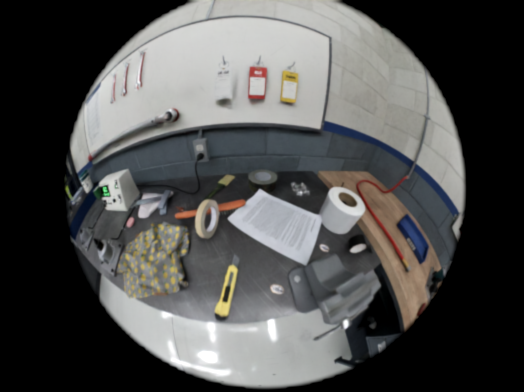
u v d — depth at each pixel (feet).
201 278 0.740
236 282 0.769
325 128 1.889
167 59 0.587
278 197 1.675
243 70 1.077
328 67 1.089
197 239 1.047
